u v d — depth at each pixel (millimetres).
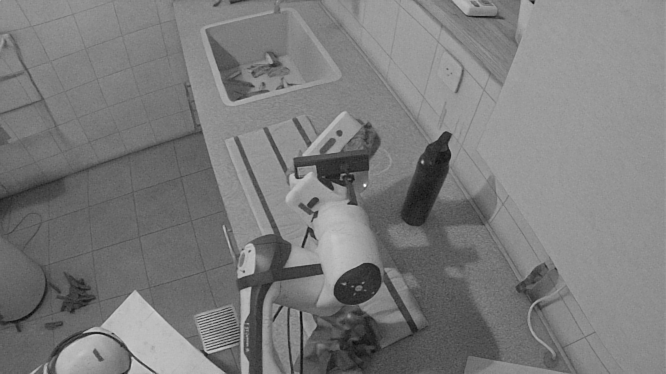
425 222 1016
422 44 1065
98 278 1767
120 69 1805
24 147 1830
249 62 1726
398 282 908
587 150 282
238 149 1129
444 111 1072
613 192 264
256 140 1152
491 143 410
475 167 1011
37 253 1805
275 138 1159
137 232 1947
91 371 496
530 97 332
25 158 1885
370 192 1065
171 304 1733
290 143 1150
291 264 568
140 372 832
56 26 1458
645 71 213
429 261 950
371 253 542
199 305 1744
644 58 211
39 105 1701
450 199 1062
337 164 670
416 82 1162
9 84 1540
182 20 1553
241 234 974
